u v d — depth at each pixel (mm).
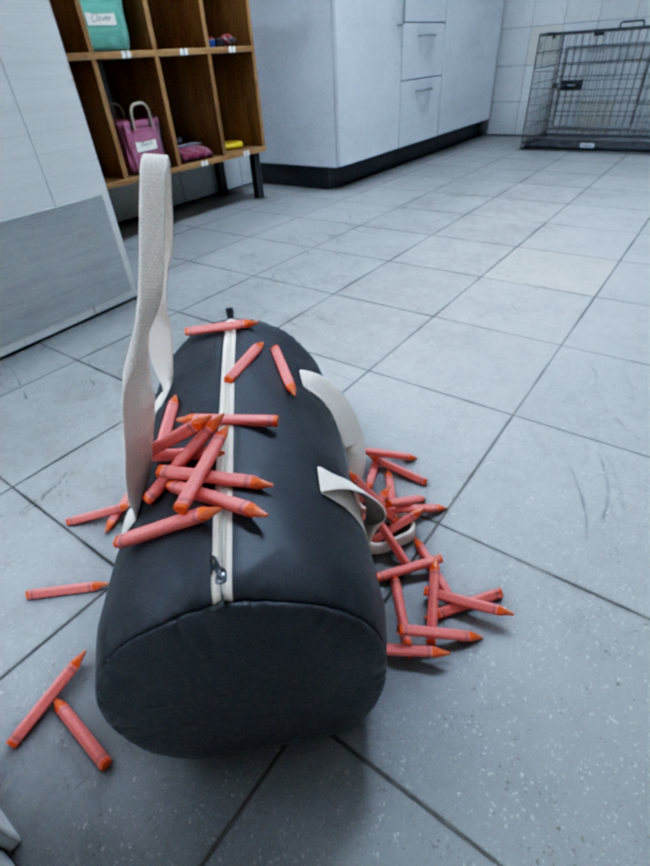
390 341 1111
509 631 548
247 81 2077
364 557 426
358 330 1165
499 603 576
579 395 902
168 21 1864
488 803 425
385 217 1945
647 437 798
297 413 529
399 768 449
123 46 1652
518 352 1040
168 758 466
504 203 2013
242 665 354
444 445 810
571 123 3181
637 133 3080
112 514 712
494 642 539
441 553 638
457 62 2858
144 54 1654
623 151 2765
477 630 551
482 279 1374
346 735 474
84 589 617
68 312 1243
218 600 331
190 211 2208
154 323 500
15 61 992
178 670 349
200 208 2243
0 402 997
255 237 1826
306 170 2419
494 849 400
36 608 606
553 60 3133
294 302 1320
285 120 2342
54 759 471
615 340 1057
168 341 508
